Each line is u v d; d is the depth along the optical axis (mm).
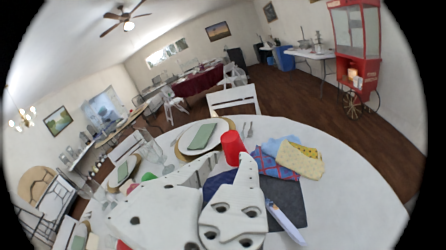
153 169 595
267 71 3733
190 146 589
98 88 3792
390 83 502
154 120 3933
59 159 1929
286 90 2281
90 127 3025
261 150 401
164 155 659
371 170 174
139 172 619
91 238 276
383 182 127
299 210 233
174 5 2386
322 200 221
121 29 2173
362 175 188
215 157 111
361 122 942
